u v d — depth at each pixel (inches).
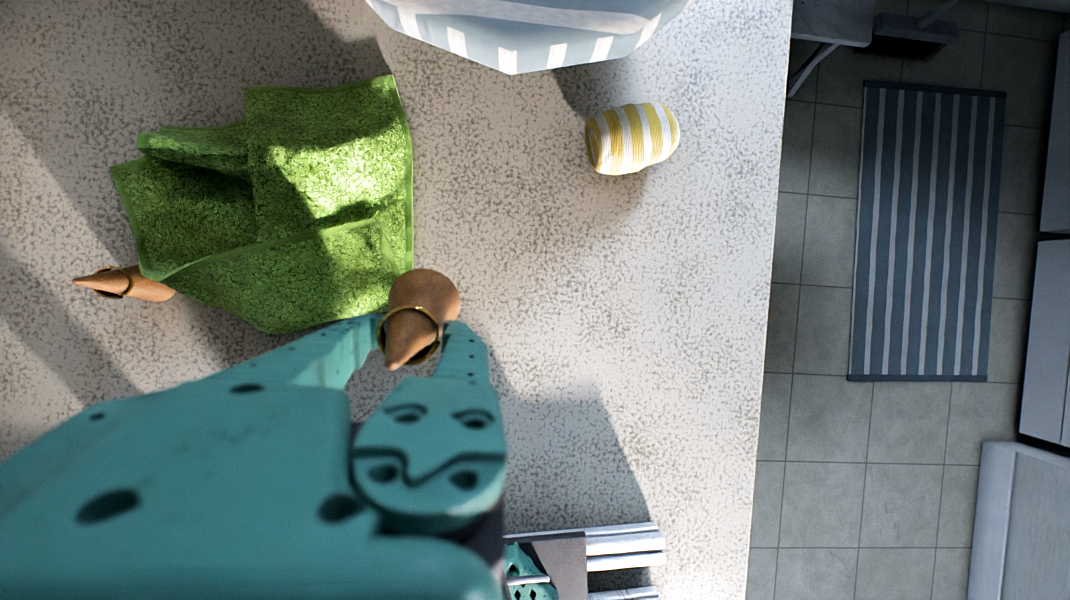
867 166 49.72
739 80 11.33
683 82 11.18
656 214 11.25
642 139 9.52
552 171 10.92
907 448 51.93
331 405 2.11
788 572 50.97
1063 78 50.21
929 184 50.61
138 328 10.08
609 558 10.66
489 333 10.93
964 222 51.28
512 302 10.95
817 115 49.05
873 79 49.57
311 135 9.18
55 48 9.68
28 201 9.74
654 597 11.28
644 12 6.61
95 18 9.73
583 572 10.32
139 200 9.82
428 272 5.54
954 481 52.77
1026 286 52.70
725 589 11.87
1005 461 50.34
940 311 51.42
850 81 49.30
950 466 52.63
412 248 10.48
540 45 6.53
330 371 3.72
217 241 10.03
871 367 50.79
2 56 9.58
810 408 50.39
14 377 9.86
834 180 49.58
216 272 9.05
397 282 5.47
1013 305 52.62
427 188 10.63
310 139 9.10
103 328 10.01
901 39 46.67
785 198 49.06
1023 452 49.52
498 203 10.82
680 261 11.36
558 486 11.27
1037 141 52.06
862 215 49.90
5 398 9.86
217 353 10.28
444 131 10.61
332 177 9.45
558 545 10.23
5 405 9.86
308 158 8.99
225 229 10.03
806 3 38.12
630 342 11.31
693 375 11.53
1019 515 49.04
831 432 50.80
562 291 11.07
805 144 49.05
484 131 10.71
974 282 51.73
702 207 11.37
